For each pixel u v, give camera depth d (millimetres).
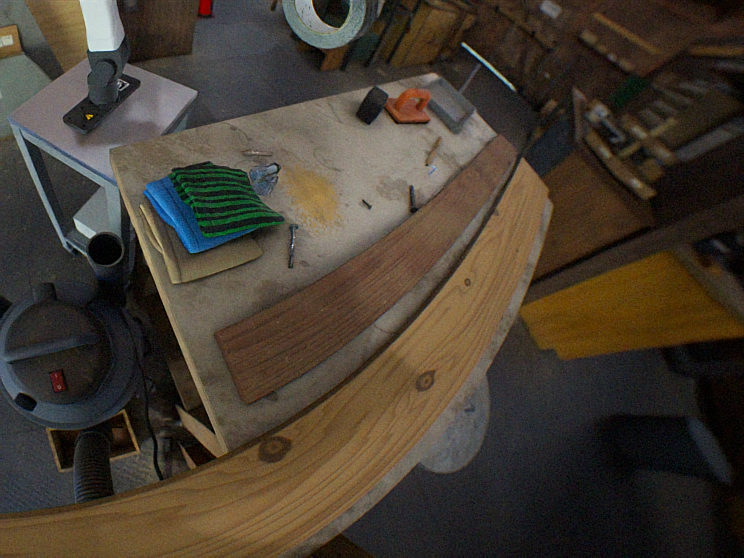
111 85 581
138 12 1854
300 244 368
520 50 2344
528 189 375
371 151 480
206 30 2543
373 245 339
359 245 360
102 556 128
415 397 196
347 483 152
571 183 533
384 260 323
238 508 158
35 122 603
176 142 489
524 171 413
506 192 376
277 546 121
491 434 450
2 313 650
